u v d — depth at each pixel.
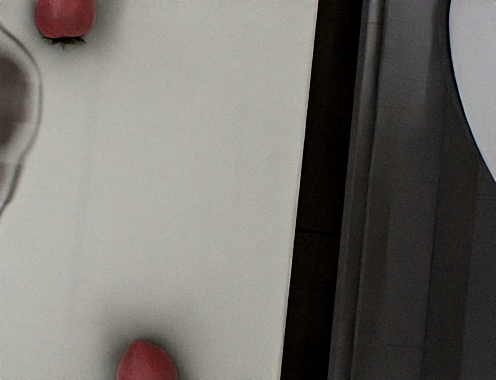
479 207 1.030
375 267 1.119
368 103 1.134
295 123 0.490
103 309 0.476
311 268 1.262
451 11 0.183
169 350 0.481
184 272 0.482
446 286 1.081
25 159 0.471
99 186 0.476
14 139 0.469
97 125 0.476
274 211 0.489
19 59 0.470
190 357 0.483
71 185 0.474
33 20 0.471
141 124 0.479
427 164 1.127
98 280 0.476
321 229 1.264
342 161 1.267
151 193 0.480
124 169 0.478
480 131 0.183
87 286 0.475
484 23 0.168
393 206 1.122
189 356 0.483
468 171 1.054
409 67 1.124
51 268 0.473
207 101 0.483
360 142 1.132
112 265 0.477
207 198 0.484
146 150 0.479
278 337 0.489
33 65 0.471
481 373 1.031
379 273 1.120
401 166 1.123
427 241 1.128
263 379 0.488
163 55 0.480
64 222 0.474
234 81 0.485
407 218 1.124
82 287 0.475
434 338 1.098
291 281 1.258
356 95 1.147
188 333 0.483
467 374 1.029
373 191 1.118
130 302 0.478
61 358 0.474
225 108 0.485
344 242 1.139
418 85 1.125
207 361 0.484
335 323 1.143
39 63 0.472
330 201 1.265
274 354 0.489
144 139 0.479
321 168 1.263
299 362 1.260
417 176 1.126
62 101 0.473
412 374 1.126
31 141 0.471
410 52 1.124
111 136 0.477
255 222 0.487
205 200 0.484
